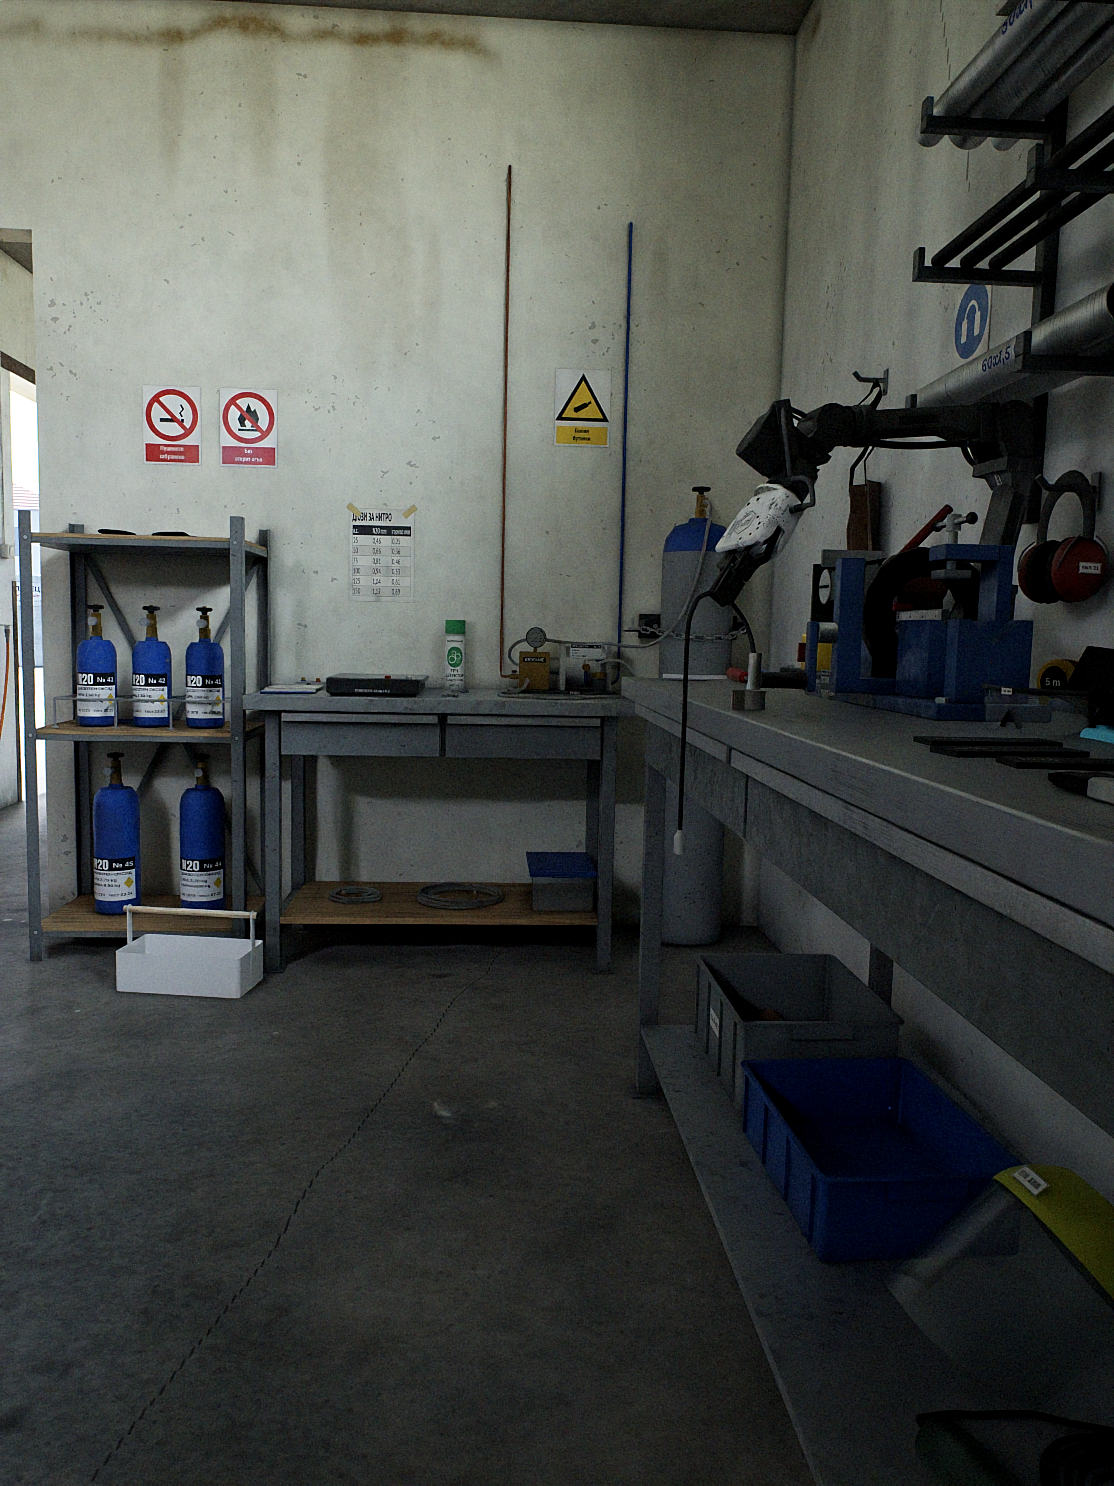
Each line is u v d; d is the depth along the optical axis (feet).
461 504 11.306
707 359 11.311
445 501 11.293
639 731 11.673
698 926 11.046
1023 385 5.406
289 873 11.594
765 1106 5.390
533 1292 5.236
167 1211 5.882
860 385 8.933
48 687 11.235
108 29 10.620
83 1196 6.016
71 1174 6.252
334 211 10.927
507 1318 5.033
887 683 4.666
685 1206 6.056
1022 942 2.151
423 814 11.619
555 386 11.234
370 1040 8.387
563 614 11.492
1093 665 4.433
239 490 11.151
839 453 9.438
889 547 8.232
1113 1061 1.836
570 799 11.703
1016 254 5.634
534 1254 5.555
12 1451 4.160
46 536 9.790
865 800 2.682
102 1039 8.284
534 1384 4.596
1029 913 1.973
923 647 4.360
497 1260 5.495
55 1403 4.420
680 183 11.110
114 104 10.694
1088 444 5.529
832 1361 4.014
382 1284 5.272
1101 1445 3.598
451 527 11.324
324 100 10.813
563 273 11.130
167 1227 5.726
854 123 9.189
